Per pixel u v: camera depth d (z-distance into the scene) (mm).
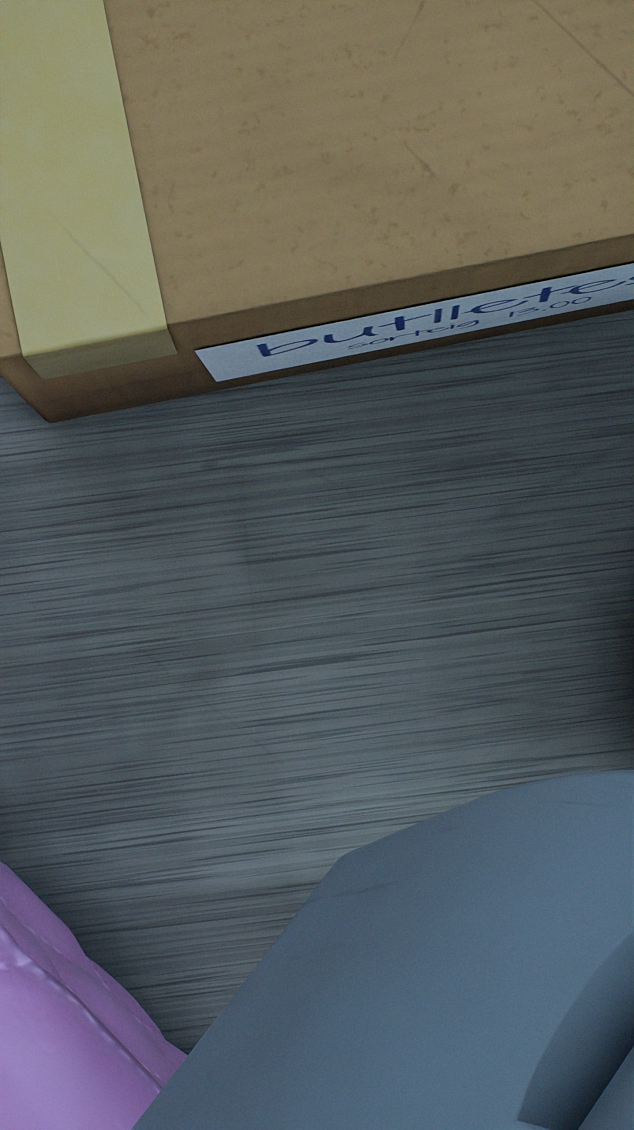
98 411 637
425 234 520
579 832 419
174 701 641
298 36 521
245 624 641
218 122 521
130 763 640
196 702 641
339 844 640
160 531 642
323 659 641
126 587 641
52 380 566
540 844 421
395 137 521
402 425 643
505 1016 397
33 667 641
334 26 521
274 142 521
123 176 520
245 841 640
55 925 608
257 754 641
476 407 643
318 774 641
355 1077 401
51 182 520
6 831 640
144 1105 519
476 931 413
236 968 639
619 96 521
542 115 521
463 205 521
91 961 628
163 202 520
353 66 521
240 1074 421
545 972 401
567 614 642
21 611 641
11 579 641
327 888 454
